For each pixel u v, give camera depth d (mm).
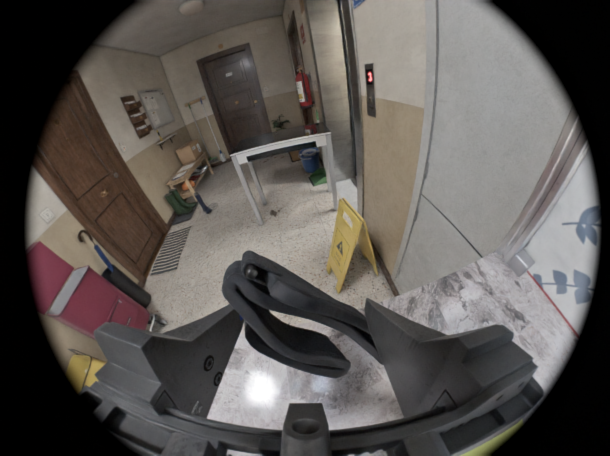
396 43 428
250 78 2653
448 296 199
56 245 632
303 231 1671
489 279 197
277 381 165
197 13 1205
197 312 1197
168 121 2288
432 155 513
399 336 74
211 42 2008
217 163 3525
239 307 76
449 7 203
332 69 1364
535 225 146
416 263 785
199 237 1864
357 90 829
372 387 147
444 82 346
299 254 1485
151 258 1736
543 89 136
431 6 236
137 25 883
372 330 100
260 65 2494
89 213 994
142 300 1212
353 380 156
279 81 2757
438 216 568
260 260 88
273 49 2344
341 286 1124
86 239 901
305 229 1686
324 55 1266
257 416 136
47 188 584
